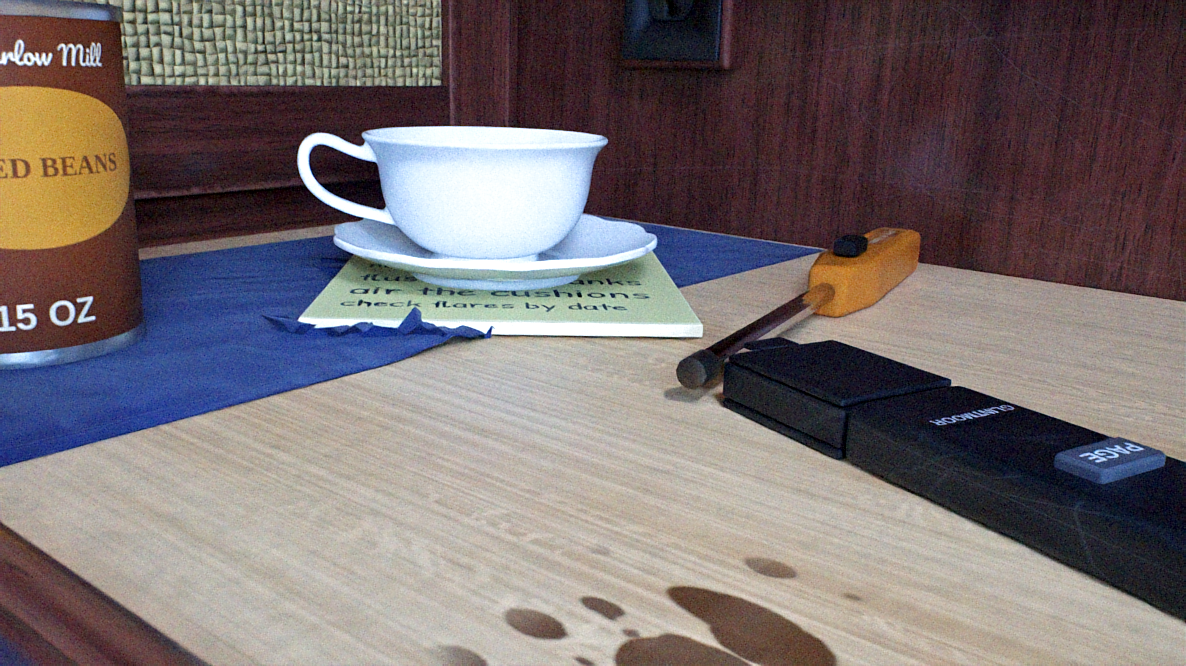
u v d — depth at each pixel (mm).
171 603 193
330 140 435
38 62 309
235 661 175
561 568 211
